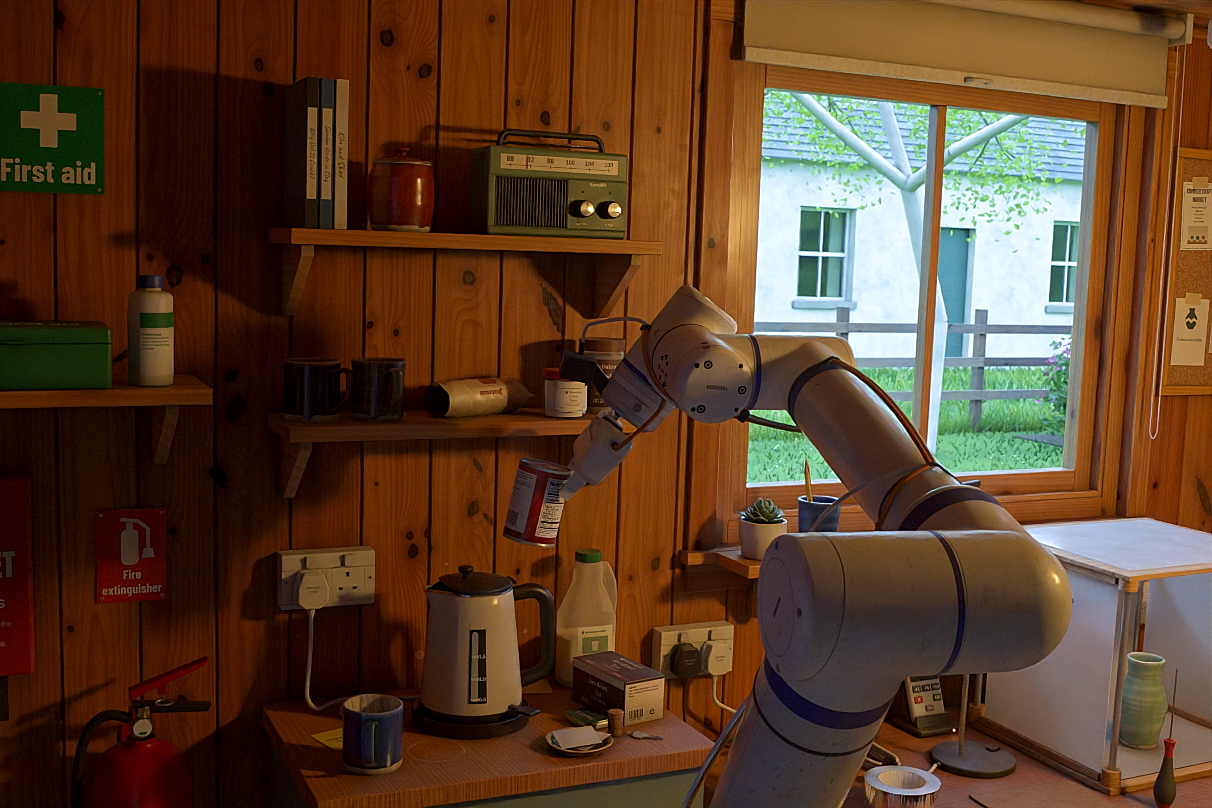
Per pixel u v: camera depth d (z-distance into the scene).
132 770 1.869
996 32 2.494
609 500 2.305
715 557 2.373
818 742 1.263
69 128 1.872
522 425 2.037
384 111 2.061
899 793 2.095
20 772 1.950
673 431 2.341
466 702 1.976
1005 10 2.460
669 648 2.351
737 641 2.450
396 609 2.167
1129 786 2.248
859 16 2.364
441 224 2.121
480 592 1.977
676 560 2.375
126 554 1.975
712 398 1.669
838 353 1.736
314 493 2.087
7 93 1.832
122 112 1.903
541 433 2.051
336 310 2.068
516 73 2.143
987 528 1.258
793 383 1.681
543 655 2.093
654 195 2.271
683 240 2.305
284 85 1.993
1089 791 2.240
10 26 1.827
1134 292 2.780
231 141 1.971
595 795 1.926
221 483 2.025
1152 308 2.771
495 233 2.026
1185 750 2.415
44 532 1.926
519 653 2.268
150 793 1.867
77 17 1.862
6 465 1.893
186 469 2.001
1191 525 2.915
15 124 1.842
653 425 1.842
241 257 1.998
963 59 2.470
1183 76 2.663
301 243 1.864
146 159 1.924
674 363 1.690
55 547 1.935
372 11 2.035
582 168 2.079
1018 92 2.634
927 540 1.214
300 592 2.032
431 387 2.044
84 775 1.990
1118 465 2.826
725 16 2.274
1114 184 2.755
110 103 1.894
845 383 1.615
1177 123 2.757
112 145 1.902
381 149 2.067
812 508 2.350
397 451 2.136
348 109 2.038
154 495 1.985
